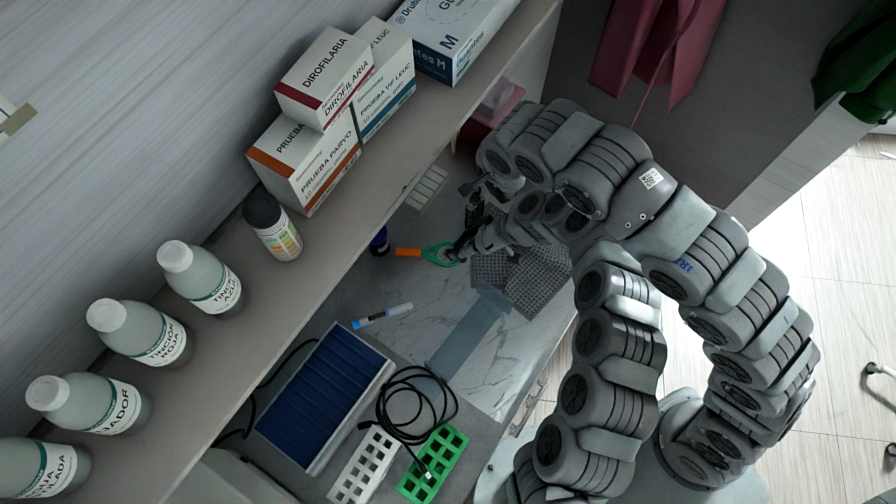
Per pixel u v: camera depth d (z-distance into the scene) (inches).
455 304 46.88
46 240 21.54
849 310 83.07
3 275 20.73
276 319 28.29
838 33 50.11
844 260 86.26
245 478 35.85
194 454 25.75
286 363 45.17
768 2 51.50
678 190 23.80
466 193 33.05
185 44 22.30
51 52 17.96
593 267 29.93
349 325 46.38
